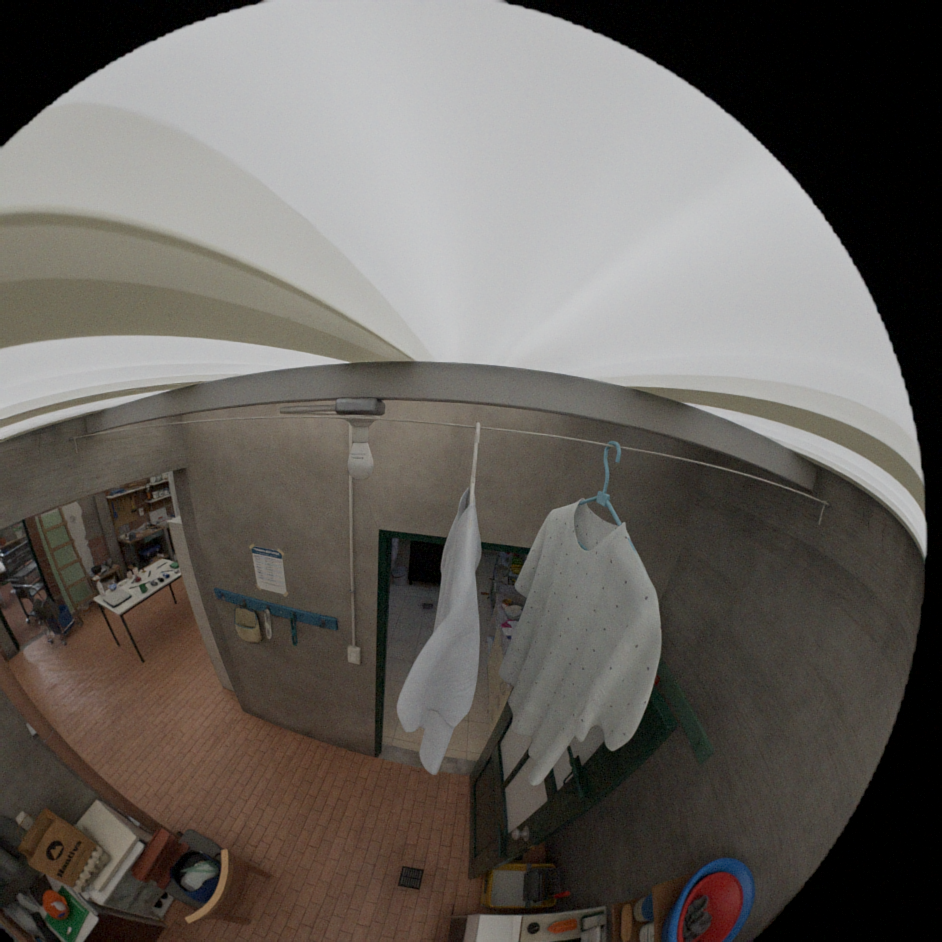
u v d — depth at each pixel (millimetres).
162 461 1314
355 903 1027
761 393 134
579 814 576
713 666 642
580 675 437
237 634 1910
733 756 396
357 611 1526
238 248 85
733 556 639
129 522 4181
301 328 326
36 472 673
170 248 101
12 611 2783
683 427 413
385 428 1144
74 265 66
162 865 752
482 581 4874
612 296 159
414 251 151
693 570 861
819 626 225
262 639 1846
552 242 78
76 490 868
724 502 698
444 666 387
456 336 444
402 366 537
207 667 2844
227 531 1569
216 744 2024
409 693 360
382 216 105
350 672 1732
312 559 1475
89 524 3407
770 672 375
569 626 488
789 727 225
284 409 648
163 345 273
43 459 694
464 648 370
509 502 1122
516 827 911
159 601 3860
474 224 100
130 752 1703
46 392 228
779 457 321
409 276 189
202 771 1761
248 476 1395
